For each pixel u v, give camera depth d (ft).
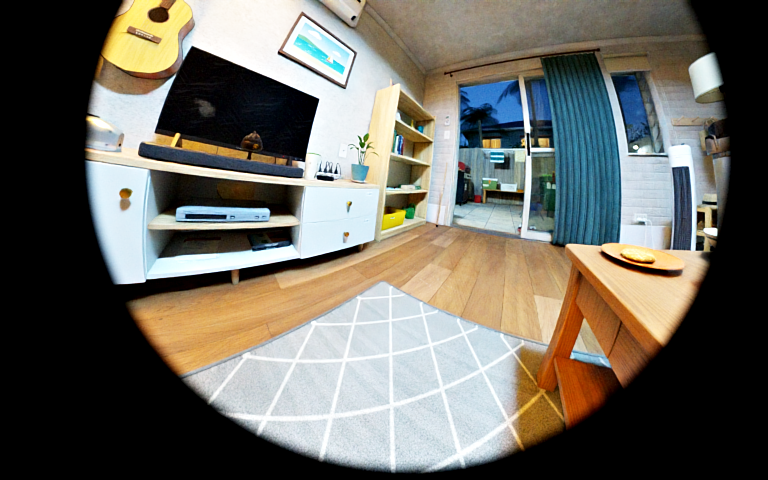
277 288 1.491
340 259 2.694
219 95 1.567
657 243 1.881
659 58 2.238
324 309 1.409
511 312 1.505
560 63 4.265
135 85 0.788
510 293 1.915
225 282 1.195
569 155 3.848
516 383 0.609
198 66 1.271
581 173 3.590
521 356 0.849
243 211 1.492
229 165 1.382
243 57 2.071
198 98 1.336
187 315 0.592
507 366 0.782
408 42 6.222
